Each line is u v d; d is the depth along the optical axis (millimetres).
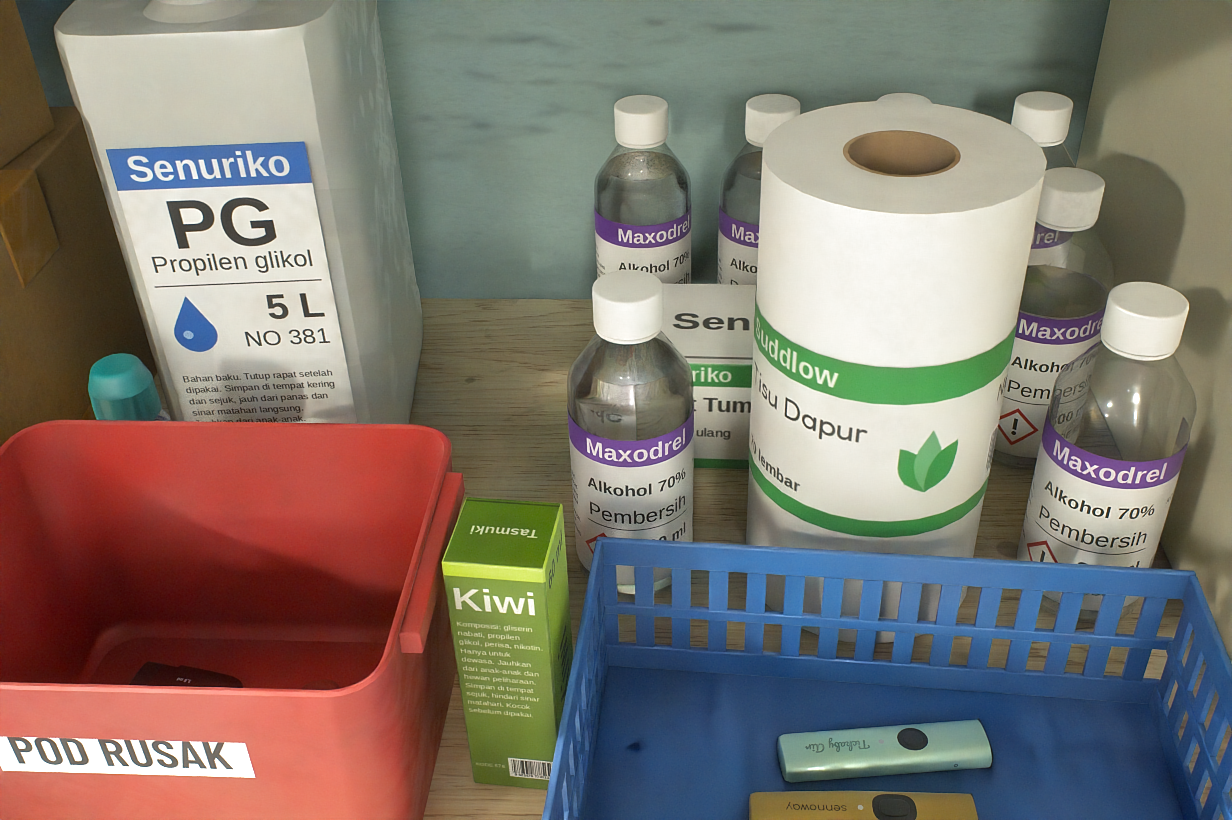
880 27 751
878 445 503
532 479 678
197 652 574
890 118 517
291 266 598
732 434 666
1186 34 600
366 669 561
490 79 786
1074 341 620
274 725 408
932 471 513
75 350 665
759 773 507
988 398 508
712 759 514
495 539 450
